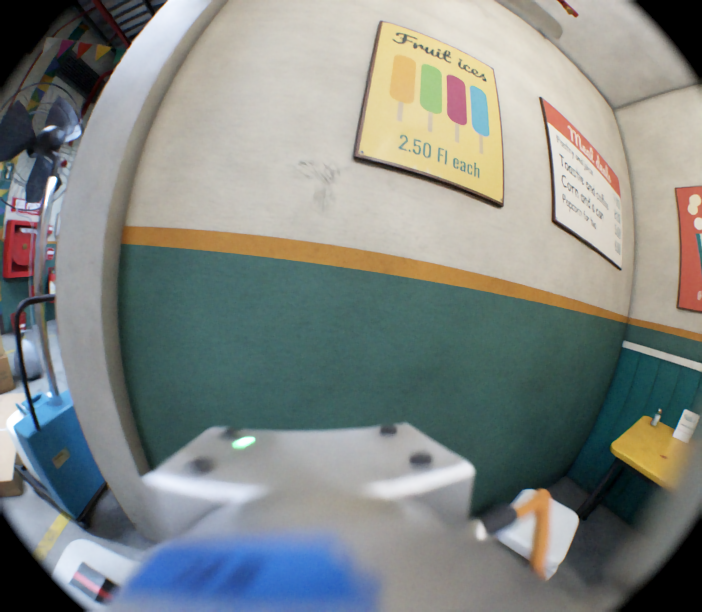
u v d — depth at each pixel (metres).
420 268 0.491
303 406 0.483
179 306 0.405
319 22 0.352
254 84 0.364
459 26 0.414
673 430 0.285
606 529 0.374
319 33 0.361
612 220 0.652
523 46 0.468
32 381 0.661
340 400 0.497
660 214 0.551
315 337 0.468
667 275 0.547
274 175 0.410
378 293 0.481
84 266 0.291
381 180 0.451
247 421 0.463
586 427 0.863
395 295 0.488
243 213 0.410
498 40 0.446
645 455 0.270
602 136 0.620
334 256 0.454
